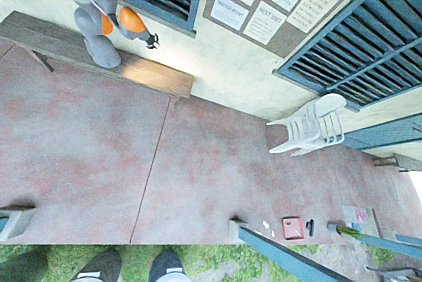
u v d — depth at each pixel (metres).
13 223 1.030
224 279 1.893
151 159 1.653
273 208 2.039
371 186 3.118
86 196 1.341
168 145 1.778
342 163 2.998
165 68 1.613
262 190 2.068
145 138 1.704
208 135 2.033
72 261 1.453
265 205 2.007
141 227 1.417
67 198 1.289
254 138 2.330
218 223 1.697
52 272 1.383
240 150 2.152
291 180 2.331
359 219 2.813
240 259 2.040
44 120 1.408
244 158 2.132
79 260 1.469
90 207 1.326
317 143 1.935
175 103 1.853
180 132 1.891
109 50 1.268
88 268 1.210
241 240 1.579
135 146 1.635
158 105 1.900
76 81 1.627
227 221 1.743
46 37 1.257
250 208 1.909
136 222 1.417
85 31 1.071
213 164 1.917
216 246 1.985
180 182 1.689
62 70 1.611
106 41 1.226
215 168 1.909
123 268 1.574
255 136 2.352
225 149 2.061
